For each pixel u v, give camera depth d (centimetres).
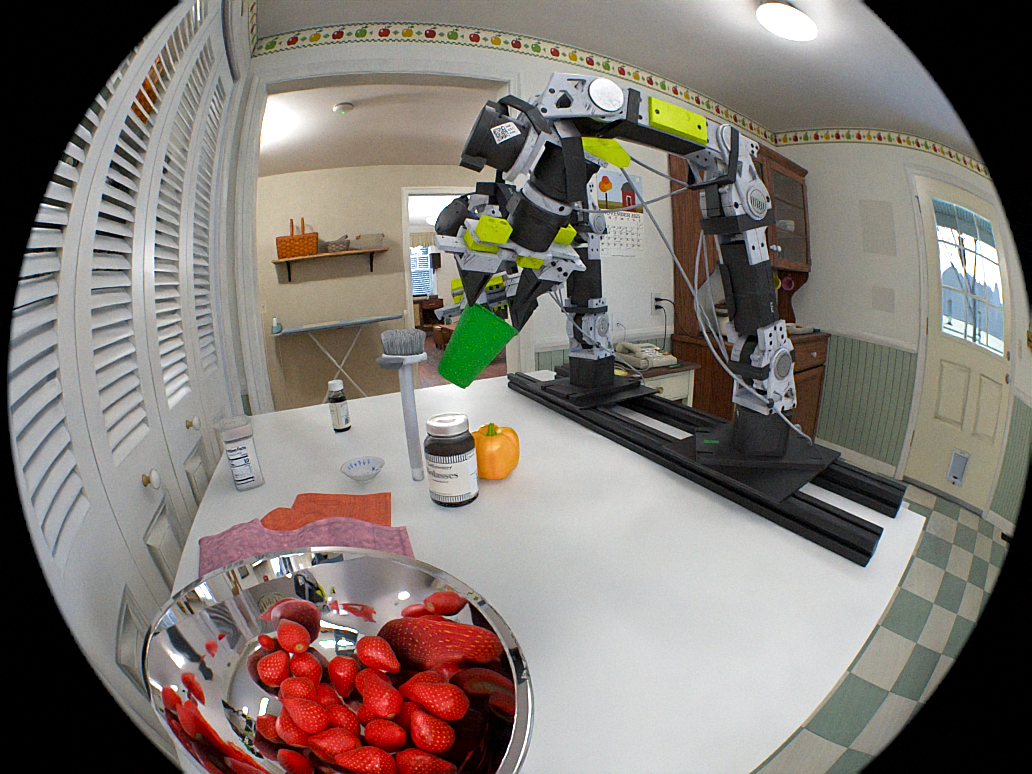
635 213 188.5
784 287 231.8
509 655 20.8
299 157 278.4
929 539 117.9
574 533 50.5
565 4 114.1
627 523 51.8
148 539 43.2
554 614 36.8
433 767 16.9
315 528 46.2
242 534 41.0
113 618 19.4
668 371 169.0
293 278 342.0
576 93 34.6
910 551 31.5
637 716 23.9
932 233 133.4
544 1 112.2
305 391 369.5
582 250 87.1
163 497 53.8
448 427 54.7
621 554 45.6
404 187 366.8
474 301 49.7
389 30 117.8
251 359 128.9
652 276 201.3
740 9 88.6
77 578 13.7
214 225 103.4
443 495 56.6
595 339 91.0
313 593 29.4
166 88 35.2
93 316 33.0
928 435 161.8
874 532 34.0
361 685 23.9
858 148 168.3
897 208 156.8
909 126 104.1
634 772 18.3
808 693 20.3
